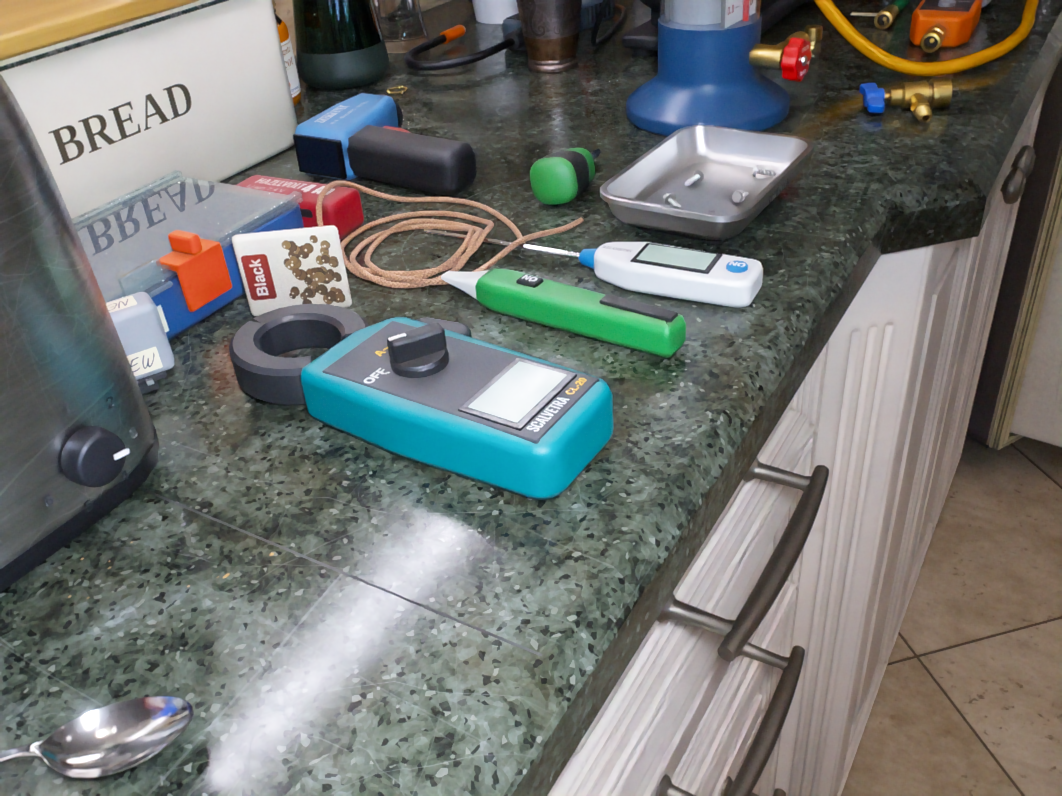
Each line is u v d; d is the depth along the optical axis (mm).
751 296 514
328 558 378
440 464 412
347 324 481
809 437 723
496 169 715
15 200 338
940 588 1544
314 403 445
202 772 301
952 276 863
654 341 475
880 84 817
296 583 367
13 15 606
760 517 650
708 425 432
